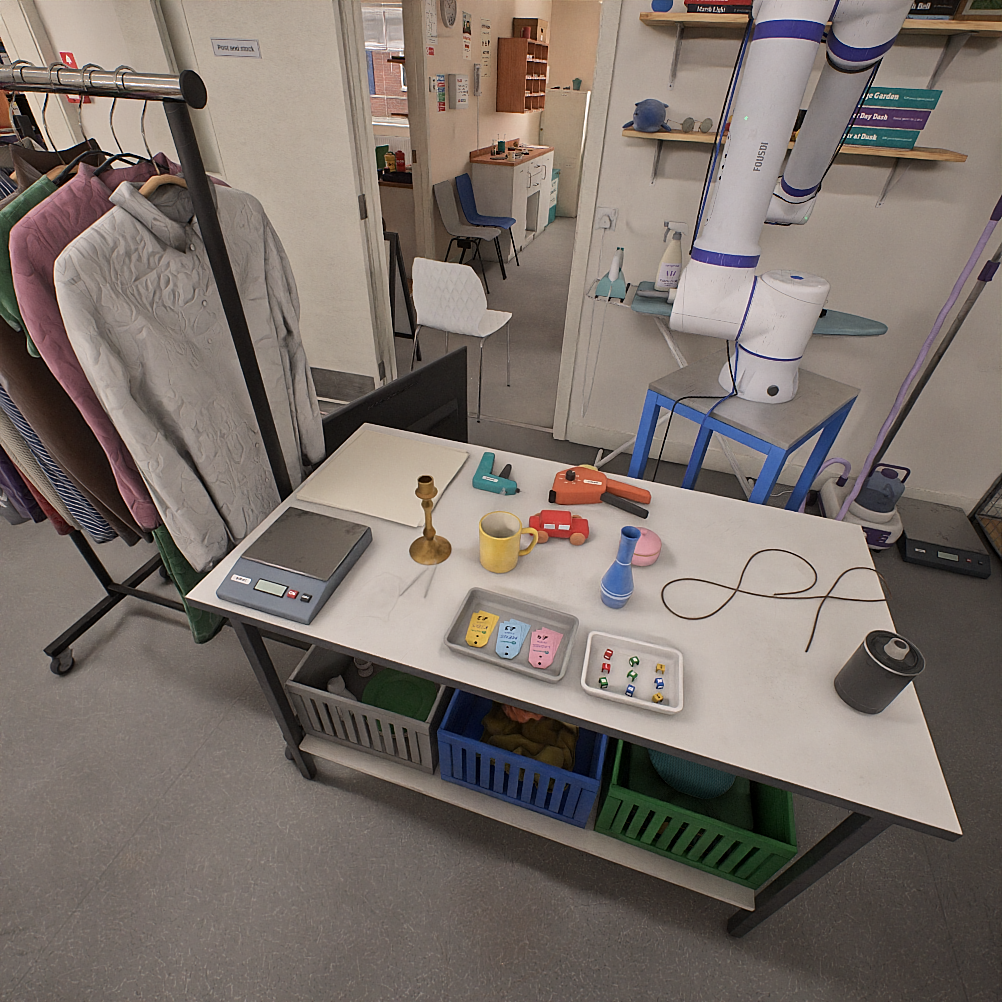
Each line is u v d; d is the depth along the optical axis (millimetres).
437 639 902
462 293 2664
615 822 1160
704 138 1766
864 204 1923
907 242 1952
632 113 1964
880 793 734
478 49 4724
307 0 1969
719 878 1161
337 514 1141
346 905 1258
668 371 2511
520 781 1291
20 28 2375
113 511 1063
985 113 1695
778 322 1253
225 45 2125
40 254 746
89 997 1117
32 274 739
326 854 1338
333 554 986
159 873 1292
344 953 1190
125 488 959
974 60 1634
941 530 2318
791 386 1346
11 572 2013
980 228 1867
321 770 1497
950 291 2002
